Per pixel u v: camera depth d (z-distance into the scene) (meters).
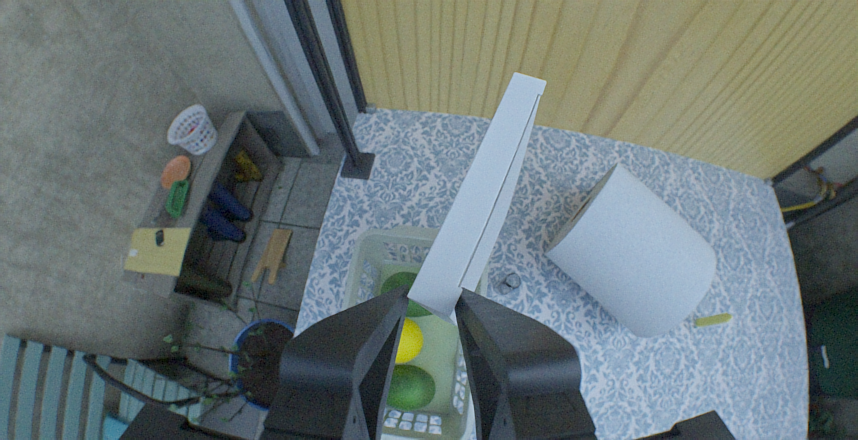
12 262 0.423
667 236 0.326
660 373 0.418
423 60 0.522
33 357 0.427
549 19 0.398
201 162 1.038
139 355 0.920
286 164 1.559
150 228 0.925
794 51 0.262
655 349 0.436
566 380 0.064
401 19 0.444
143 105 0.863
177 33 0.808
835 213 0.867
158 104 0.935
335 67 1.193
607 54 0.427
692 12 0.304
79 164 0.640
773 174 0.535
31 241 0.488
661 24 0.343
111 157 0.767
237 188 1.437
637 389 0.412
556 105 0.566
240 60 0.951
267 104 1.186
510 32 0.436
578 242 0.376
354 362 0.066
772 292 0.449
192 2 0.697
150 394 0.713
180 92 1.036
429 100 0.619
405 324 0.420
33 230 0.494
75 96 0.573
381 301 0.112
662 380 0.413
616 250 0.348
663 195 0.555
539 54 0.464
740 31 0.290
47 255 0.545
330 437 0.054
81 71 0.569
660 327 0.334
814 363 0.654
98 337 0.730
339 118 0.451
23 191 0.452
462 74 0.540
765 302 0.443
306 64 1.171
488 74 0.529
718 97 0.419
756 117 0.417
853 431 0.471
